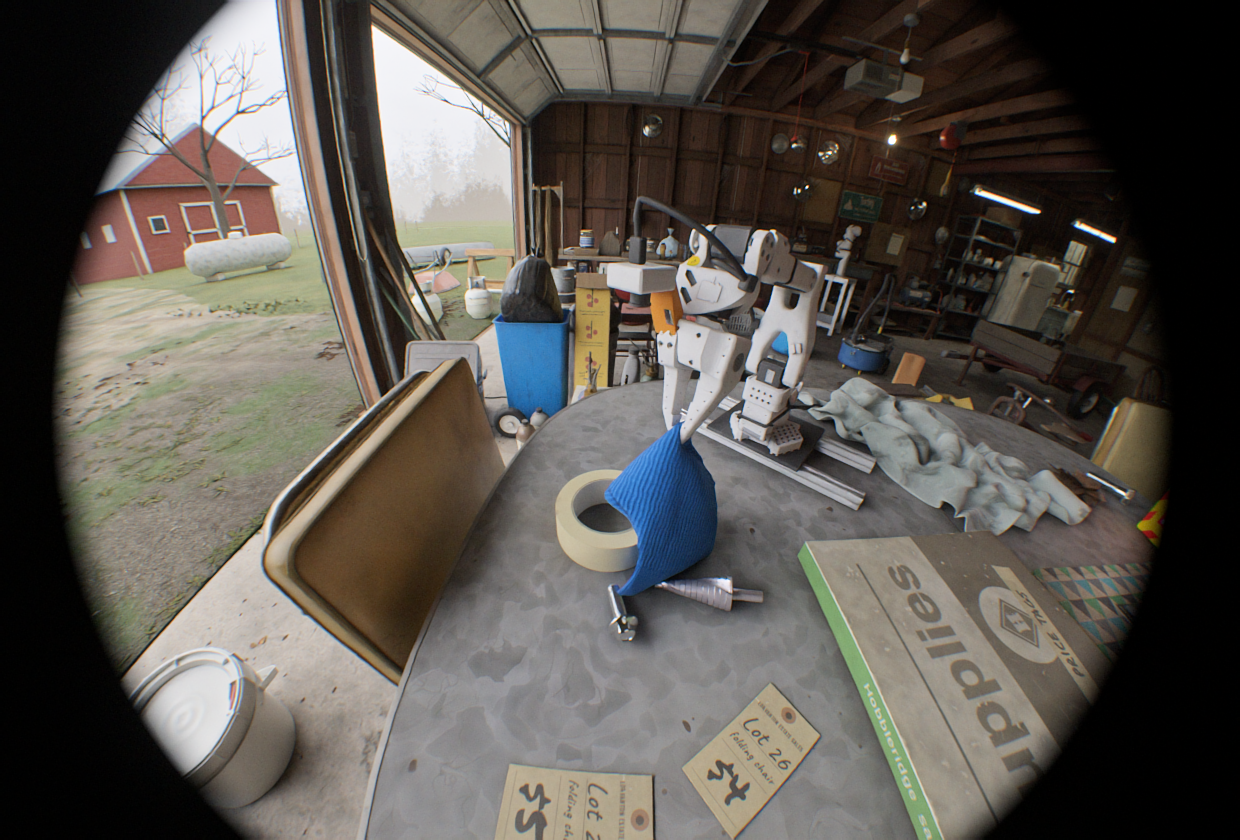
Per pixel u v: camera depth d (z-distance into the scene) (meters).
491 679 0.229
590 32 2.013
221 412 1.825
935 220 4.131
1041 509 0.371
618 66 2.601
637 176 4.192
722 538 0.360
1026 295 3.804
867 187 4.029
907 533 0.365
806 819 0.156
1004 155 3.013
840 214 4.173
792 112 3.650
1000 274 4.147
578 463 0.462
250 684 0.532
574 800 0.168
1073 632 0.209
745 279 0.221
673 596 0.299
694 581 0.294
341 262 1.359
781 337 3.143
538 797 0.168
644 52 2.310
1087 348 3.029
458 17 1.547
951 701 0.184
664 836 0.154
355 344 1.582
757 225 4.422
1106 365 2.258
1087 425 2.357
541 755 0.189
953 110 2.995
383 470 0.299
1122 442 0.631
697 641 0.263
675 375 0.280
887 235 4.237
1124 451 0.633
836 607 0.262
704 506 0.312
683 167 4.107
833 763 0.182
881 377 2.923
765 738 0.199
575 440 0.508
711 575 0.320
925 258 4.422
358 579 0.245
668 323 0.261
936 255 4.379
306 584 0.204
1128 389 2.557
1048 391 3.079
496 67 2.176
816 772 0.179
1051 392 3.061
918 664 0.211
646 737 0.202
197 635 0.750
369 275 1.460
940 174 3.804
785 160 3.969
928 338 4.462
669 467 0.282
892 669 0.210
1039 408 2.608
